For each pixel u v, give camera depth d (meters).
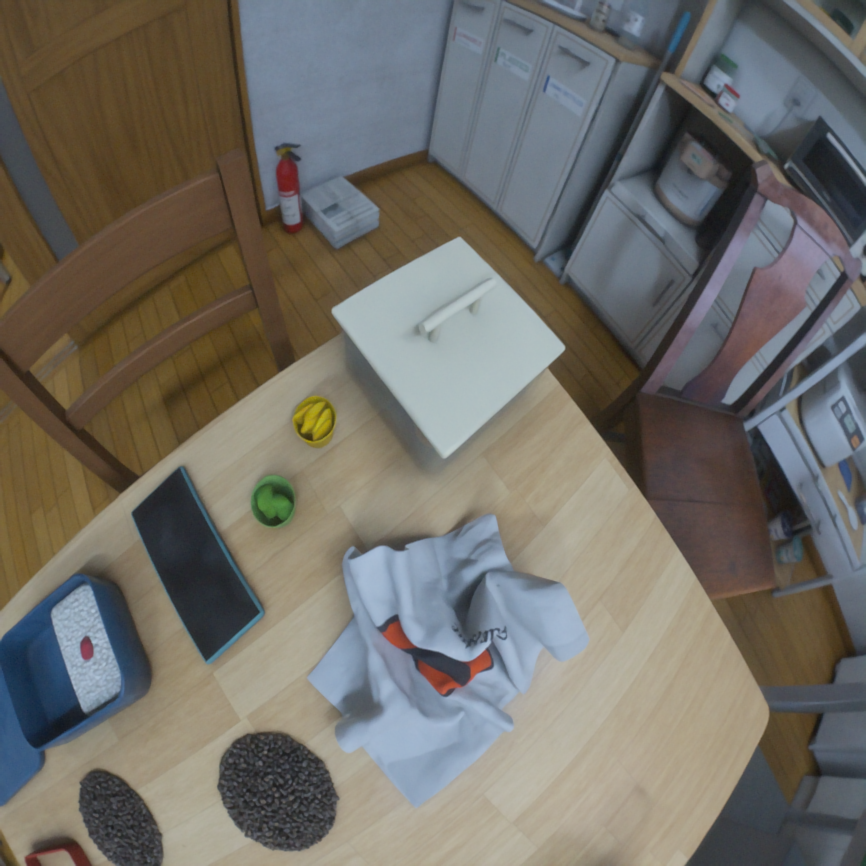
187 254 1.185
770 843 0.373
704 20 0.529
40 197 0.579
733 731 0.283
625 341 1.387
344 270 1.315
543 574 0.329
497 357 0.310
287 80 0.932
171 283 1.186
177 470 0.297
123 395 1.000
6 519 0.736
